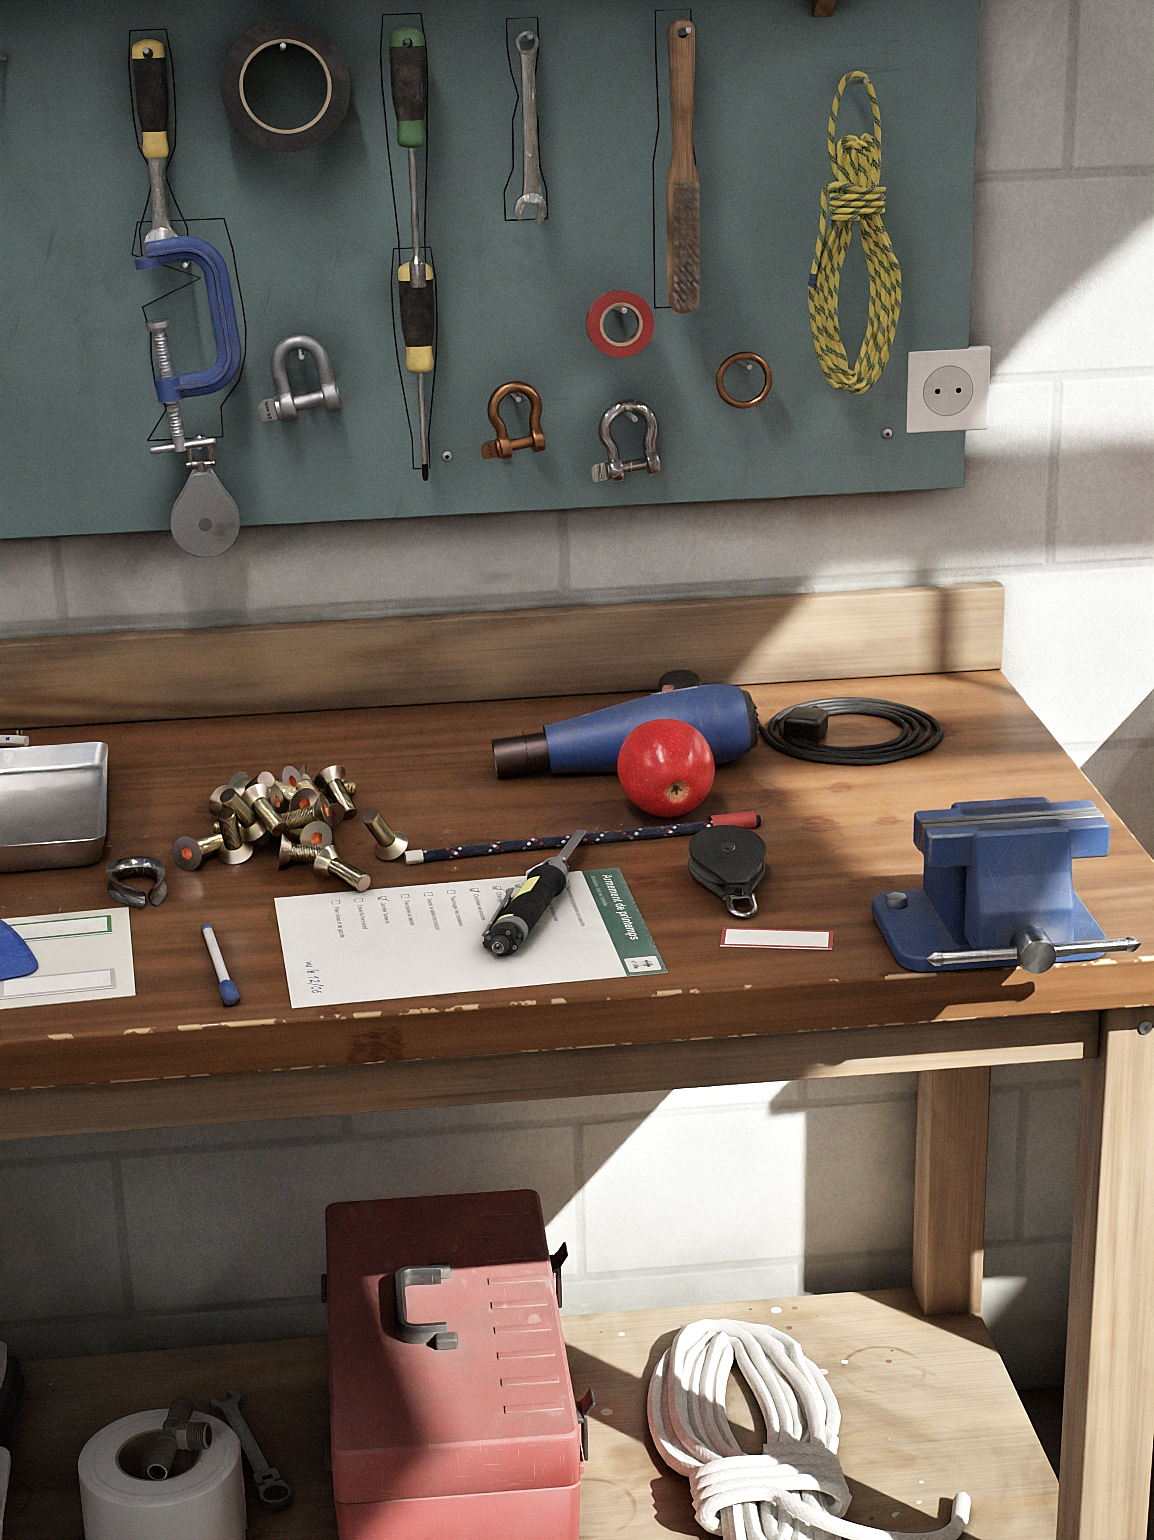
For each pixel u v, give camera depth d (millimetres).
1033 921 2039
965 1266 2914
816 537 2698
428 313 2480
